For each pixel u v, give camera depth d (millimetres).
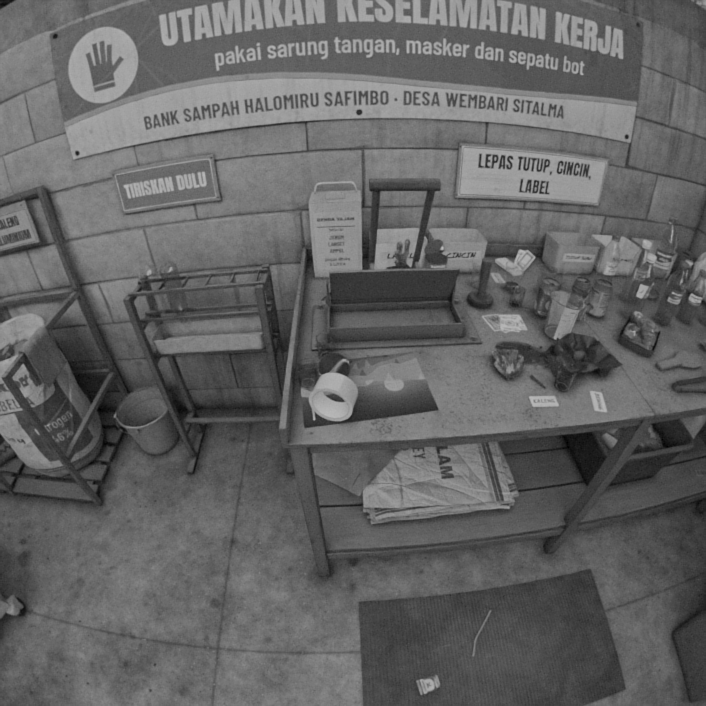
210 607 1228
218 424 1921
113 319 1631
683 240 1400
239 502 1577
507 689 956
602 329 1078
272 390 1924
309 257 1465
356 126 1180
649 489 1241
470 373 952
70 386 1488
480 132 1184
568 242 1402
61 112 1050
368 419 851
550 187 1288
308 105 1124
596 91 1044
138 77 1015
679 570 1144
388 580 1304
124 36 916
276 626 1182
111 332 1676
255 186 1302
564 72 1015
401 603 1230
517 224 1402
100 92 1024
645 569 1188
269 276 1339
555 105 1096
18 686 859
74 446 1405
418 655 1083
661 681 827
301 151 1233
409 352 1023
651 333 965
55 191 1240
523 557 1322
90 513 1509
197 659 1077
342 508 1311
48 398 1374
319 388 802
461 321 1063
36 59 899
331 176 1290
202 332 1464
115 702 915
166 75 1024
